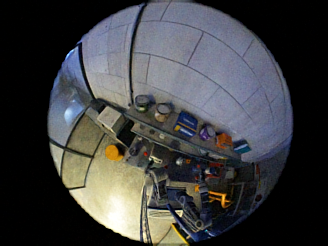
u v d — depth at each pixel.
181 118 0.477
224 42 0.122
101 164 1.144
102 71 0.395
